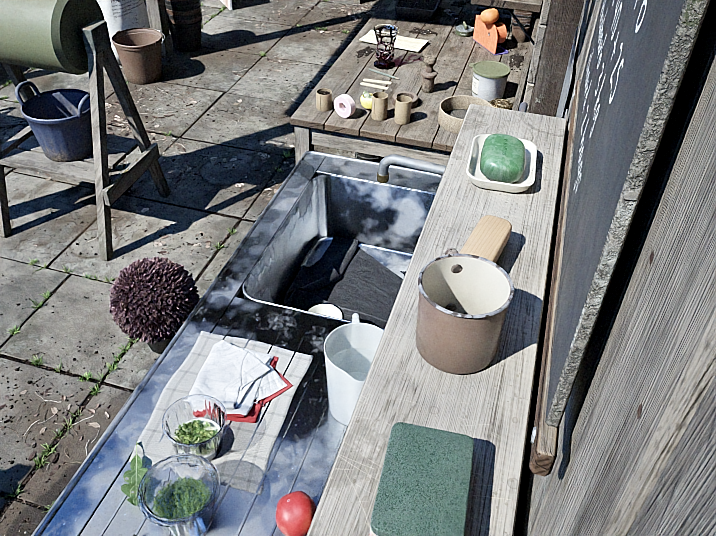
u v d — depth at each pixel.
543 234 0.782
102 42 2.474
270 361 1.238
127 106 2.724
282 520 0.951
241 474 1.066
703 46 0.280
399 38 2.640
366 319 1.601
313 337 1.301
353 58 2.504
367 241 1.827
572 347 0.339
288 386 1.202
